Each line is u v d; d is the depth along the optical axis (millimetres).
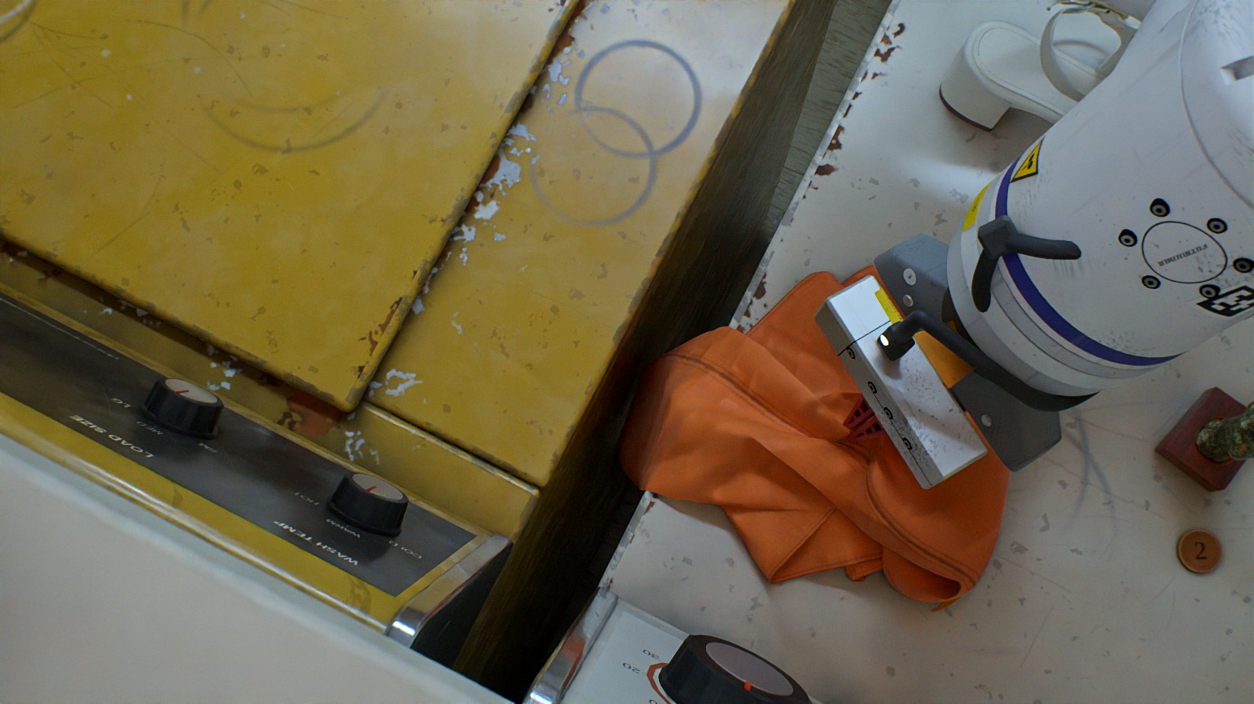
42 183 763
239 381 754
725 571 731
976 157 774
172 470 601
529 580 924
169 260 753
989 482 671
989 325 512
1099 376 504
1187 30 410
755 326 755
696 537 735
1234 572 728
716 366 748
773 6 794
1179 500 735
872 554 715
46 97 772
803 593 728
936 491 682
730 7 794
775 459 717
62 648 203
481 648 829
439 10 780
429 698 201
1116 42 787
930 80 784
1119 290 456
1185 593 726
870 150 776
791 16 818
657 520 737
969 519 667
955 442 537
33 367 651
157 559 206
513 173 776
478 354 756
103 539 206
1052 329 489
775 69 874
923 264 592
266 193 760
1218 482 722
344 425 749
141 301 749
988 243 477
